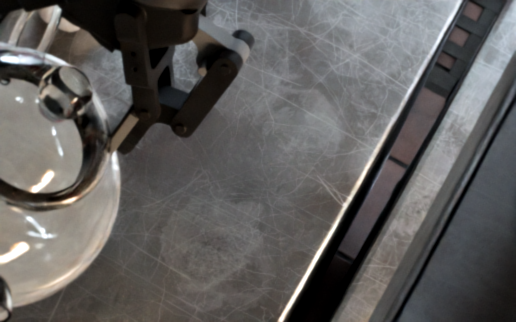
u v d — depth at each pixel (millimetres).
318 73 902
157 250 870
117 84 896
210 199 879
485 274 306
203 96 599
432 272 306
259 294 865
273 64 903
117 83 897
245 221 876
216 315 861
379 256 863
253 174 884
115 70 899
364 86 901
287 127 893
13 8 603
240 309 862
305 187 883
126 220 874
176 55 902
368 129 894
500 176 312
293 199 881
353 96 899
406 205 872
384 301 348
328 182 884
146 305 861
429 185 876
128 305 861
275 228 876
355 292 857
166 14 576
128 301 861
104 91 895
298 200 881
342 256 1797
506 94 317
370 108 897
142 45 584
